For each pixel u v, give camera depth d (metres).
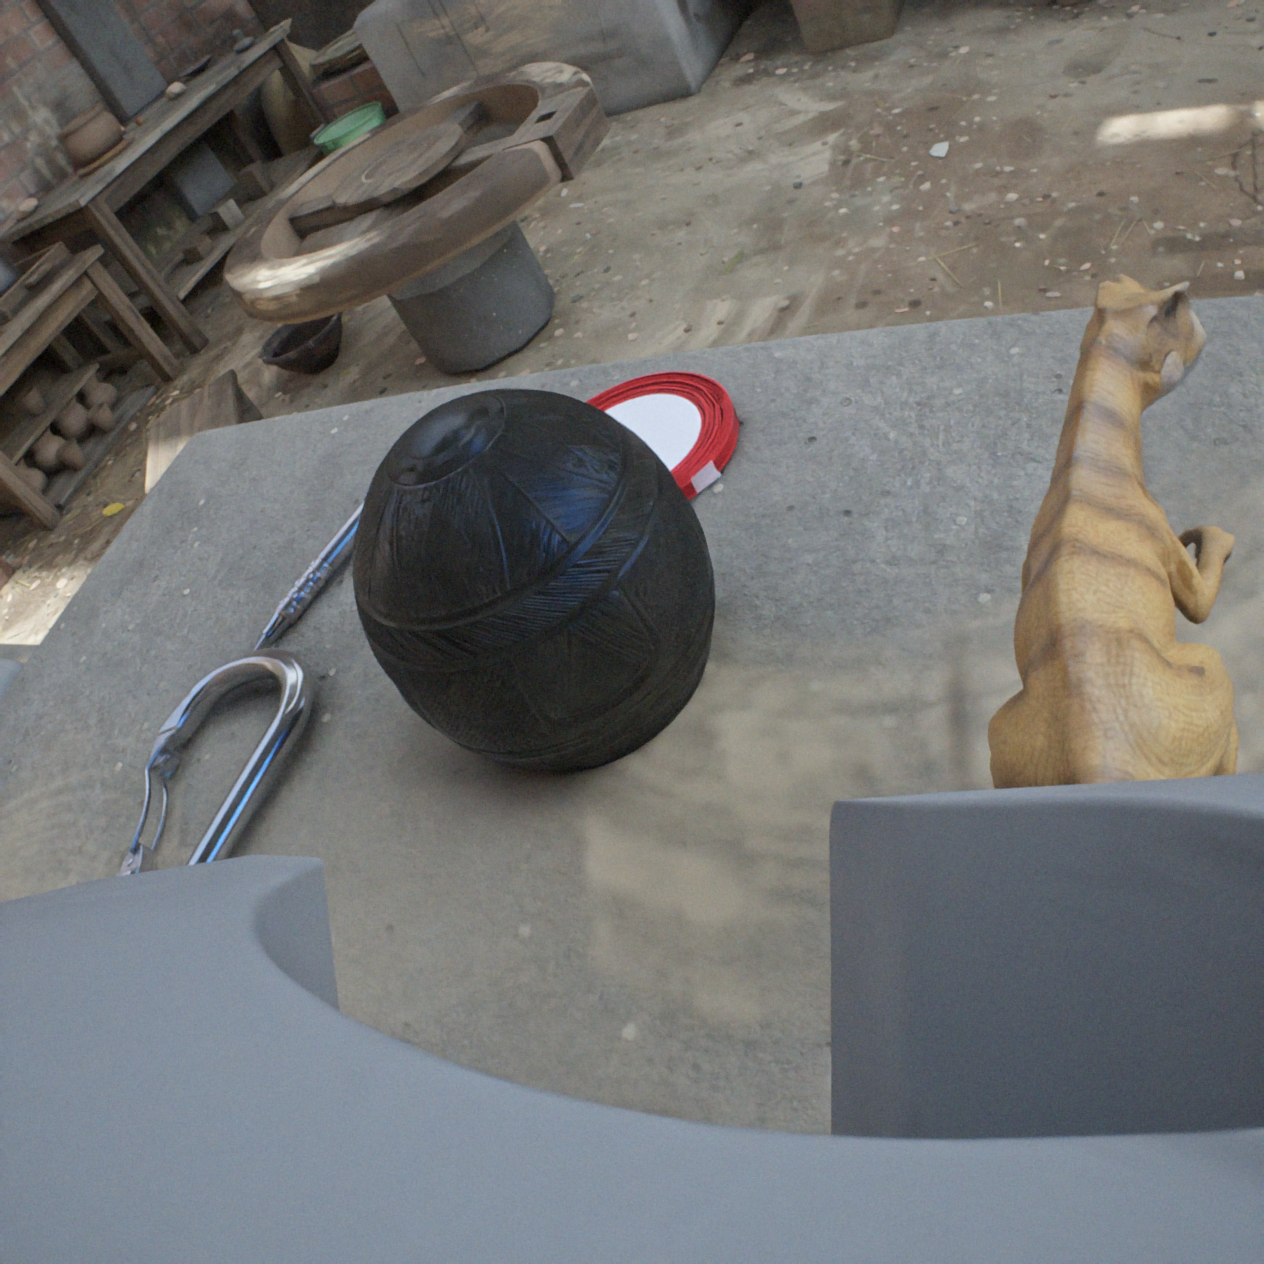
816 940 0.237
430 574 0.247
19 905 0.053
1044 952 0.061
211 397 2.170
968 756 0.253
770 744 0.278
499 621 0.245
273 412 2.462
